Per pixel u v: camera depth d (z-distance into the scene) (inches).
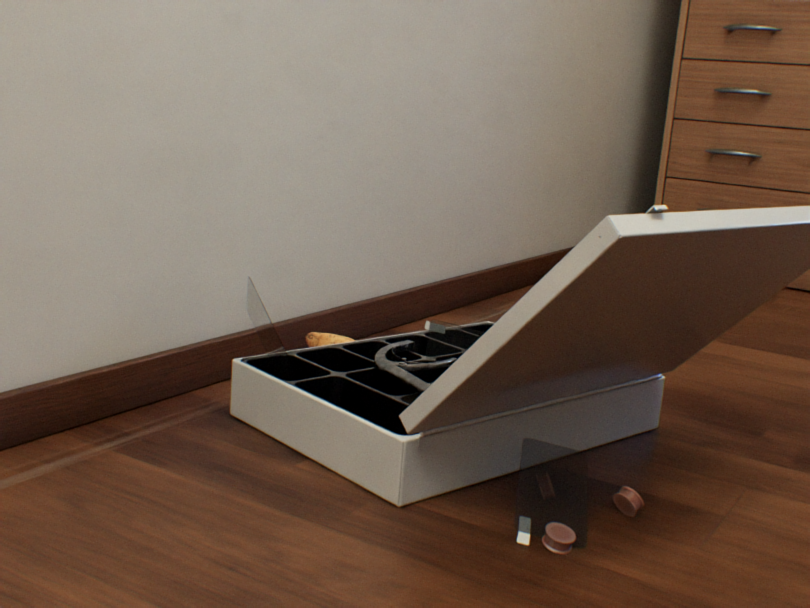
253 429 44.85
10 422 40.25
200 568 32.03
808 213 37.30
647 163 107.72
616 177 99.88
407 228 65.90
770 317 79.32
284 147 53.15
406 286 67.16
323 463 41.13
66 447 41.06
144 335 46.62
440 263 70.78
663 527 38.08
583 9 84.94
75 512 35.27
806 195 90.66
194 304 49.22
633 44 97.20
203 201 48.47
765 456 46.97
